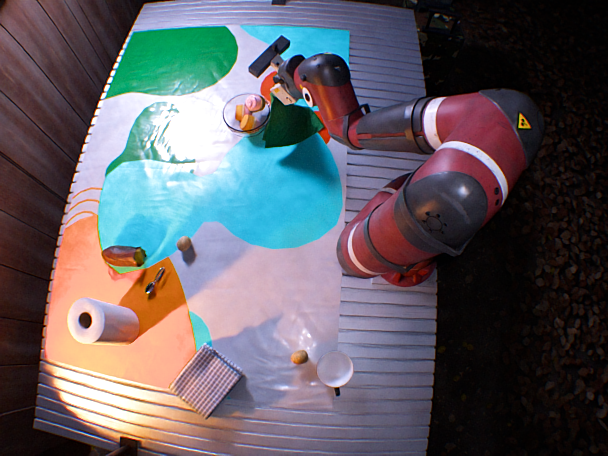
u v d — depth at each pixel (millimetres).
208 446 958
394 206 454
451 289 1832
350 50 1382
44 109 1179
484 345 1741
